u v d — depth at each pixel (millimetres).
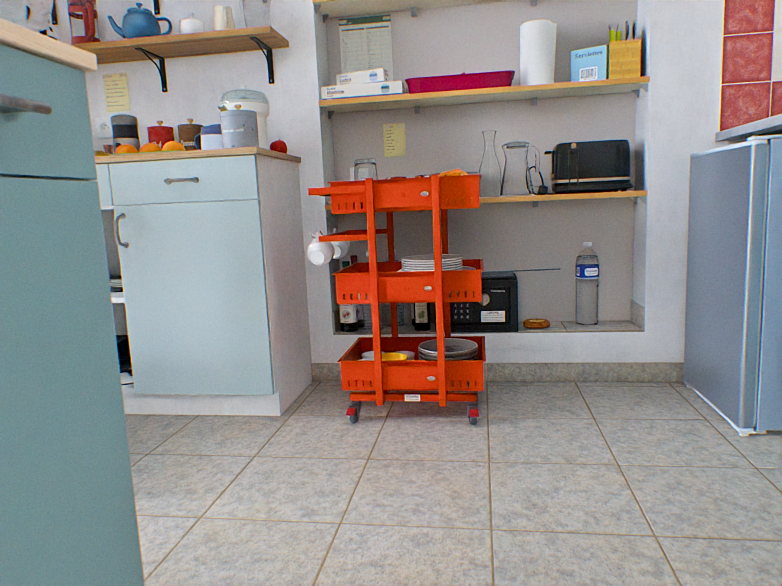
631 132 2250
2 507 633
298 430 1878
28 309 675
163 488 1522
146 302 1972
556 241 2354
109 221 2416
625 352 2204
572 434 1750
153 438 1866
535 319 2347
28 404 672
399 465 1594
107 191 1931
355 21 2338
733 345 1698
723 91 2012
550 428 1803
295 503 1414
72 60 742
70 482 737
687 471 1487
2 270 640
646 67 2082
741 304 1639
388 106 2307
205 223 1898
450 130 2349
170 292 1953
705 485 1412
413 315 2417
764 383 1641
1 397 635
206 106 2299
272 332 1958
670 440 1677
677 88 2039
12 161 657
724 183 1736
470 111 2326
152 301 1968
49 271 709
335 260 2431
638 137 2206
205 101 2297
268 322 1927
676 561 1127
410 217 2426
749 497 1348
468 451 1664
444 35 2297
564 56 2244
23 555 660
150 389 2020
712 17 1990
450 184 1761
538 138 2304
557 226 2344
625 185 2112
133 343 2003
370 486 1483
